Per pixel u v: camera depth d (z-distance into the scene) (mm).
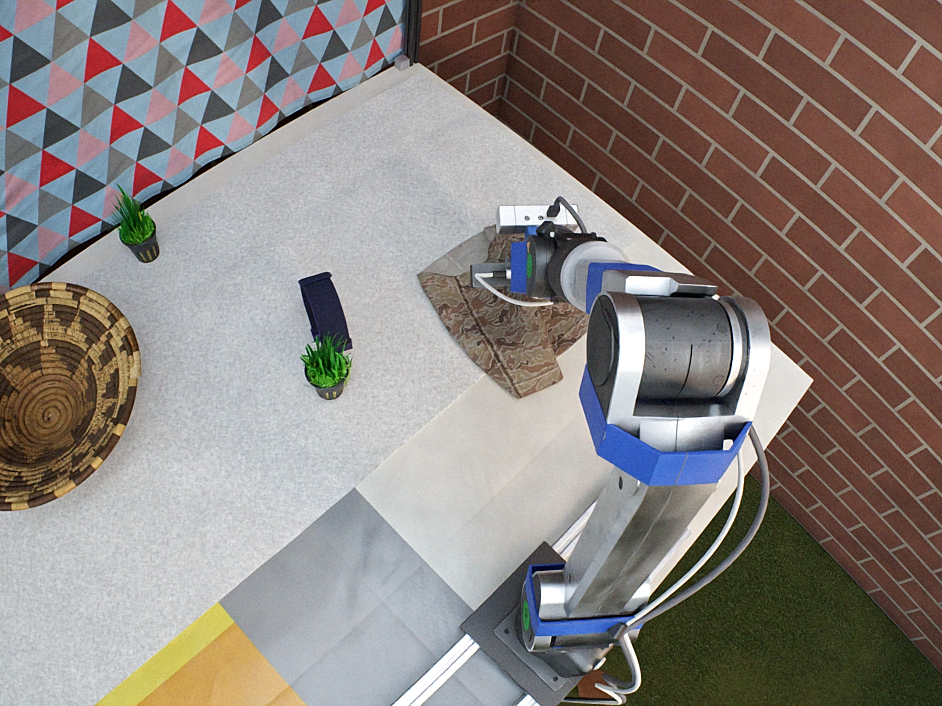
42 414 715
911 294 1006
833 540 1536
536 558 687
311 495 717
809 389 1332
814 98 947
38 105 640
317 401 768
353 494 726
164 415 739
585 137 1415
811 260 1144
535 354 796
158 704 598
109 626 624
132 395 665
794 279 1202
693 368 346
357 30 934
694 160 1224
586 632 513
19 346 708
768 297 1282
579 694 1378
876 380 1170
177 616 639
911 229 939
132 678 606
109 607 633
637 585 462
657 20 1085
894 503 1297
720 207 1244
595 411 374
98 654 609
